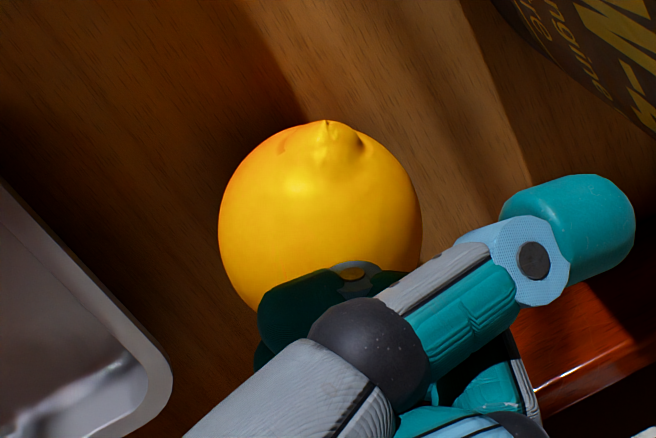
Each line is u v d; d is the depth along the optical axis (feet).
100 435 0.849
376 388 0.381
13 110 0.727
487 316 0.425
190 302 0.883
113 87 0.734
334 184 0.647
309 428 0.356
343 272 0.569
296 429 0.355
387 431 0.378
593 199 0.464
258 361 0.580
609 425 0.972
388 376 0.390
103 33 0.706
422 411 0.401
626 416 0.969
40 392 0.895
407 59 0.779
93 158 0.768
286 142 0.677
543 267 0.443
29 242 0.709
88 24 0.699
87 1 0.689
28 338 0.852
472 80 0.806
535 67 0.813
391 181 0.677
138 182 0.791
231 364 0.943
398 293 0.418
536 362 0.863
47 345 0.862
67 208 0.791
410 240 0.687
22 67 0.708
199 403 0.966
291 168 0.657
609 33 0.457
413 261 0.702
